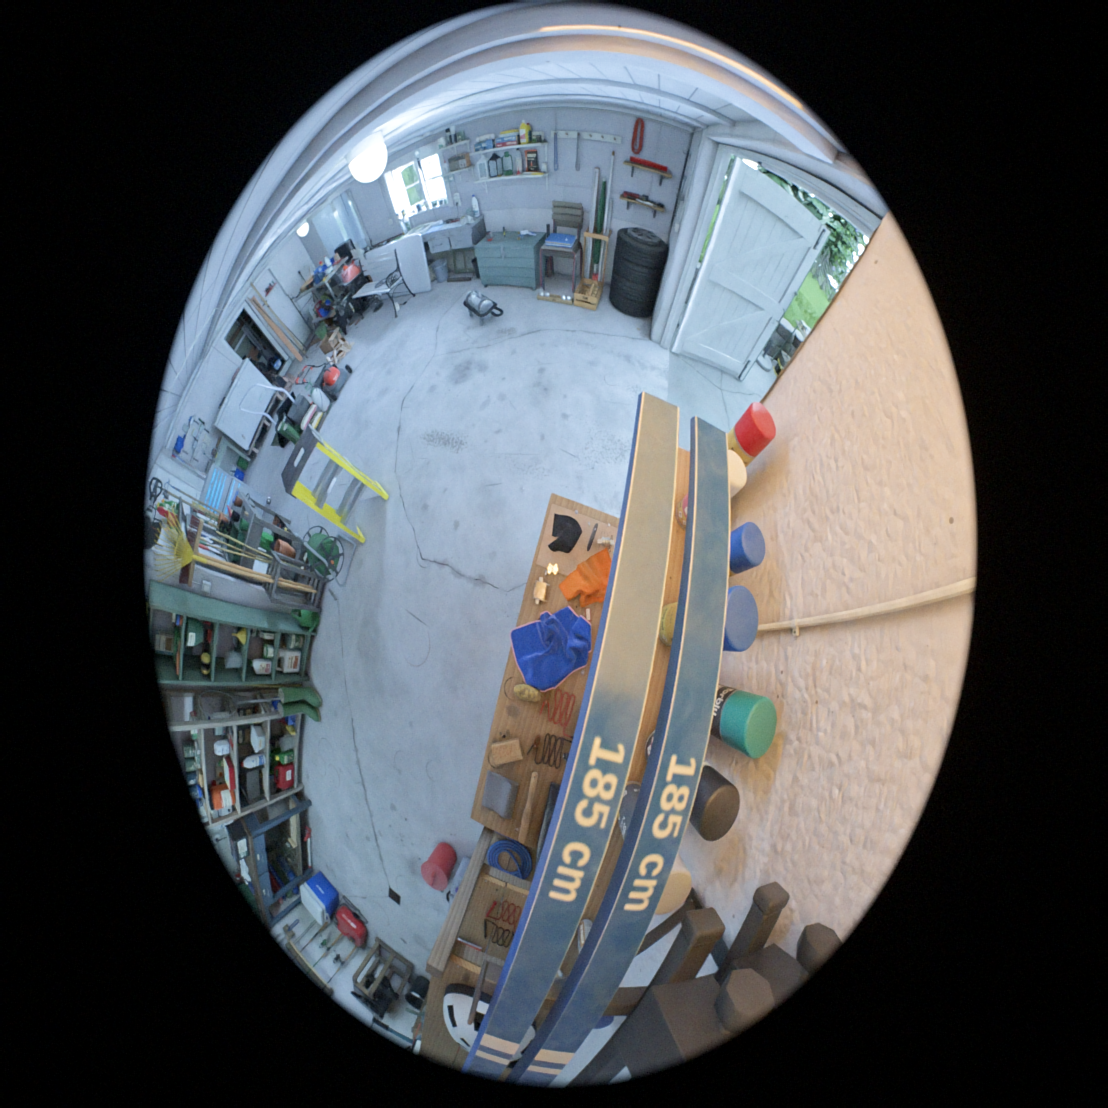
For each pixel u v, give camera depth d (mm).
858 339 118
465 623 1652
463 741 1450
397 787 1315
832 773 103
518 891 492
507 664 814
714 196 919
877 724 72
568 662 799
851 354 135
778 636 252
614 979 68
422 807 1292
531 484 1903
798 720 175
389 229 2146
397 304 2613
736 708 220
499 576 1734
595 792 123
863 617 117
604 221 1972
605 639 151
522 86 343
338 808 1172
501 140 1195
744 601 225
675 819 115
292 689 1198
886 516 102
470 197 1892
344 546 1782
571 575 878
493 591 1708
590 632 826
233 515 883
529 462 1950
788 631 234
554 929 89
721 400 2177
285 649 1245
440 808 1303
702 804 179
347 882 932
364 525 1830
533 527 1820
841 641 144
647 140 1056
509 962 78
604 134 1117
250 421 1894
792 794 140
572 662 790
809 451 234
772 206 718
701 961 62
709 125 483
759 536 274
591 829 115
